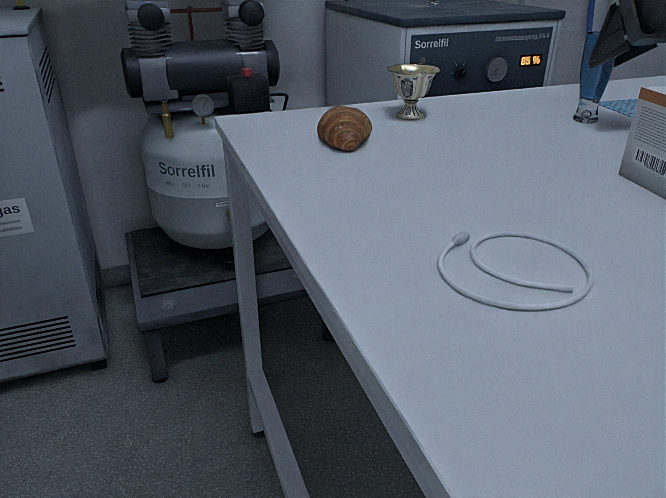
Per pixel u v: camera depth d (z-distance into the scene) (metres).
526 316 0.478
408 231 0.620
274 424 1.142
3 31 1.140
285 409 1.477
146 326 1.458
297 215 0.657
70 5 1.577
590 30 2.148
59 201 1.335
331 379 1.578
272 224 0.733
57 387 1.552
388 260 0.563
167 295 1.561
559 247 0.582
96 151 1.779
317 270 0.546
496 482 0.330
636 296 0.504
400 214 0.659
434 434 0.363
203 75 1.479
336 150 0.865
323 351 1.687
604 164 0.808
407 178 0.761
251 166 0.803
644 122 0.715
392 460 1.330
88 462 1.326
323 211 0.667
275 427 1.135
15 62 1.175
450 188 0.729
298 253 0.580
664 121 0.683
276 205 0.682
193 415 1.458
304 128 0.969
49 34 1.590
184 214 1.541
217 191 1.507
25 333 1.454
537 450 0.351
